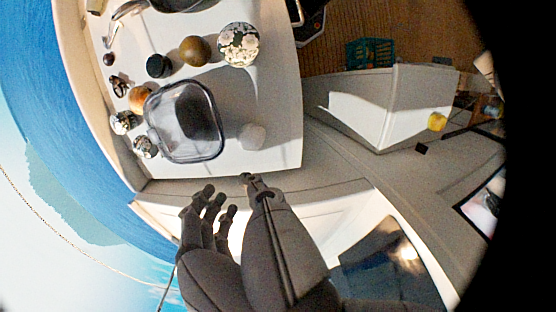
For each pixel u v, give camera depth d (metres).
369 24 0.464
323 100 0.637
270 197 0.060
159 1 0.169
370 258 0.164
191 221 0.081
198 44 0.182
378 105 0.256
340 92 0.456
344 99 0.440
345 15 0.513
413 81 0.134
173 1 0.176
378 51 0.557
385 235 0.142
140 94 0.277
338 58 0.745
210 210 0.123
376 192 0.203
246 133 0.279
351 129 0.434
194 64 0.218
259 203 0.059
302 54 0.825
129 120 0.333
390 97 0.199
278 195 0.060
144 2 0.157
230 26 0.151
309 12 0.462
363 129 0.355
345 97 0.429
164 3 0.176
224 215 0.131
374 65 0.633
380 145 0.273
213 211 0.123
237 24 0.148
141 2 0.154
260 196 0.065
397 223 0.119
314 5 0.388
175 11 0.186
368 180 0.238
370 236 0.191
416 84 0.132
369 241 0.189
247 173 0.123
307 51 0.799
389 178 0.202
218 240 0.098
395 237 0.112
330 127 0.616
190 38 0.178
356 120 0.389
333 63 0.783
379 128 0.271
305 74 0.910
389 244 0.122
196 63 0.215
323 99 0.634
